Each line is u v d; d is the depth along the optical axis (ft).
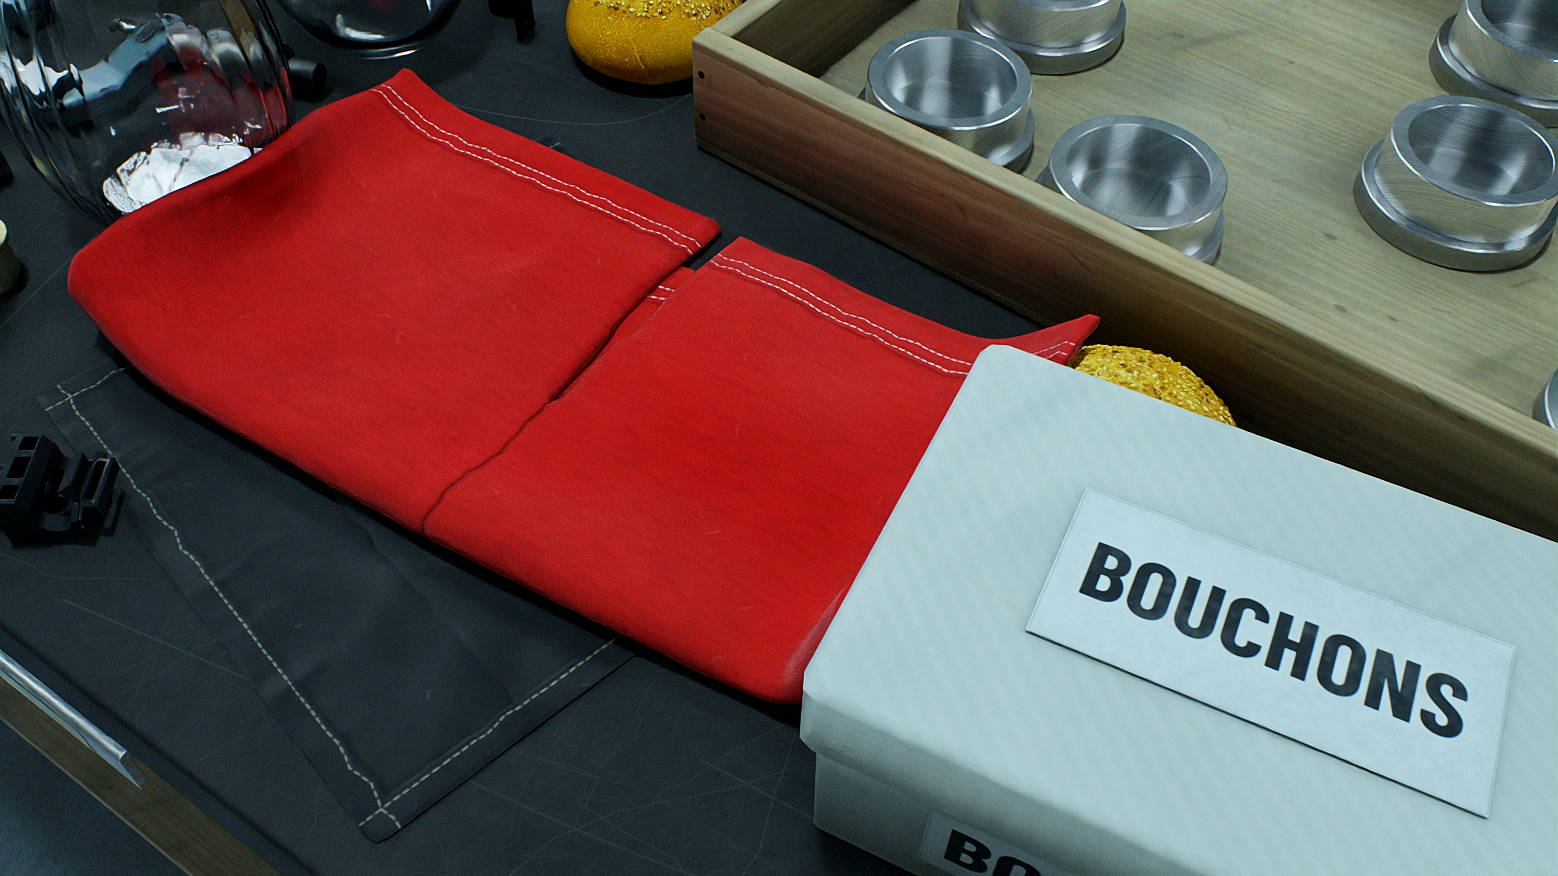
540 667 1.257
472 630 1.279
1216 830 0.901
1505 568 1.037
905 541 1.043
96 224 1.626
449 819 1.166
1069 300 1.489
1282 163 1.710
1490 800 0.914
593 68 1.804
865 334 1.491
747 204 1.669
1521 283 1.581
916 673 0.971
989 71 1.722
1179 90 1.801
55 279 1.567
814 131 1.575
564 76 1.824
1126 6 1.922
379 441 1.356
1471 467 1.296
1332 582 1.022
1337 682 0.969
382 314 1.493
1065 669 0.976
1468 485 1.311
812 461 1.374
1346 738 0.941
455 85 1.808
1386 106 1.787
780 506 1.337
